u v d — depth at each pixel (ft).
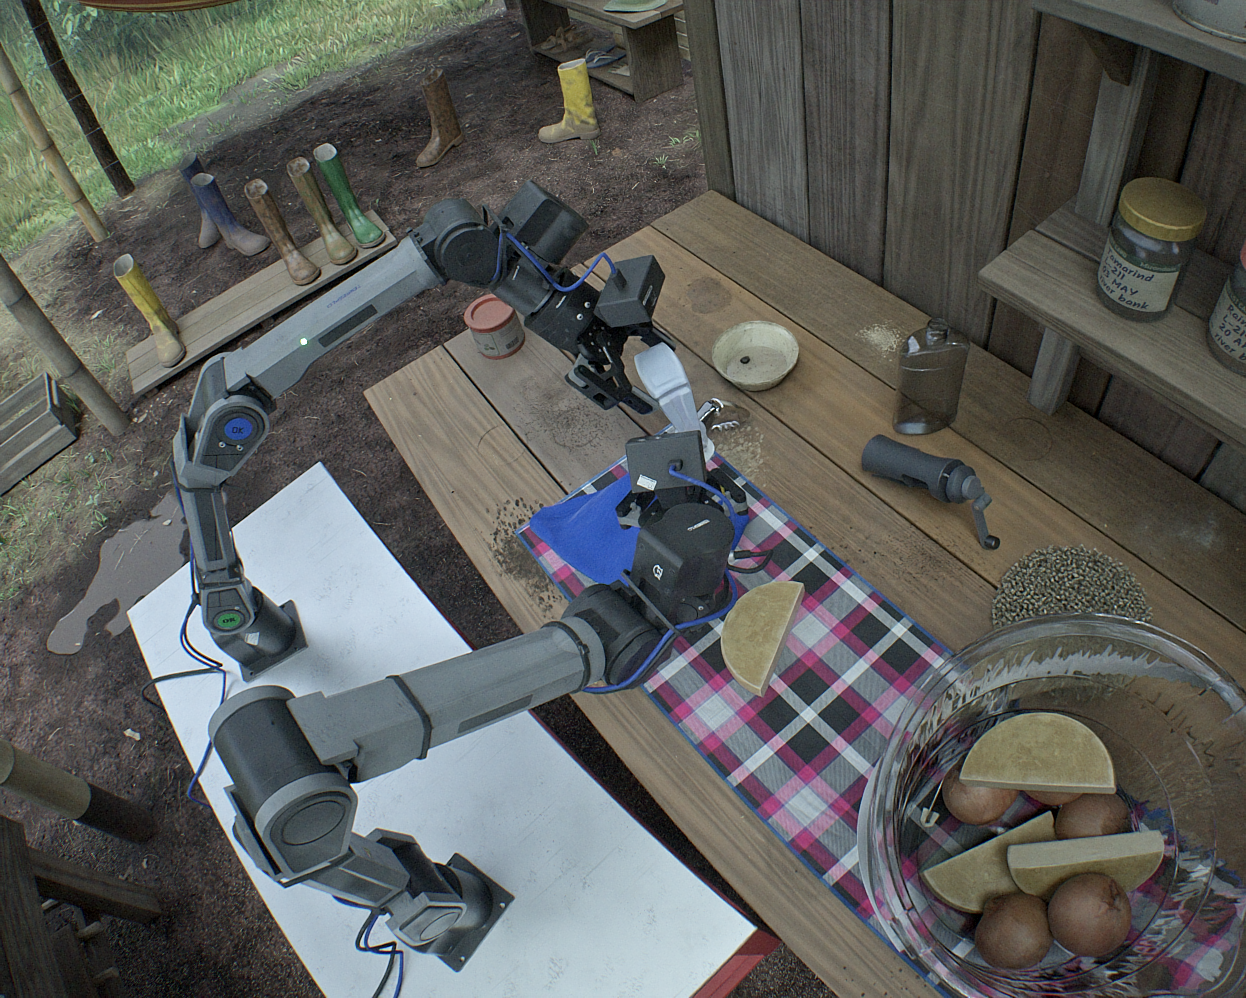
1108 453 3.105
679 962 1.838
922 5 2.912
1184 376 2.021
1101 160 2.418
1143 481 2.976
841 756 2.331
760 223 4.547
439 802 2.246
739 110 4.301
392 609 2.822
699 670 2.615
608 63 12.493
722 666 2.619
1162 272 2.030
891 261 3.968
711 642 2.693
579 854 2.108
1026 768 1.872
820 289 4.067
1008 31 2.666
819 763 2.322
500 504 3.242
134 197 11.962
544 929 1.926
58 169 9.896
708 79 4.343
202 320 8.555
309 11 18.514
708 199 4.786
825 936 1.904
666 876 2.043
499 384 3.780
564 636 1.716
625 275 2.452
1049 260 2.447
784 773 2.309
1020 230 3.158
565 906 1.982
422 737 1.332
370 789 2.277
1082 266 2.409
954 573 2.798
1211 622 2.469
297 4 18.810
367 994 1.738
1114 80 2.205
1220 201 2.326
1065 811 1.920
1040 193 2.967
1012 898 1.737
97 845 4.087
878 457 3.035
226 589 2.306
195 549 2.232
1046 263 2.437
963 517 2.975
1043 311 2.290
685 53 11.875
